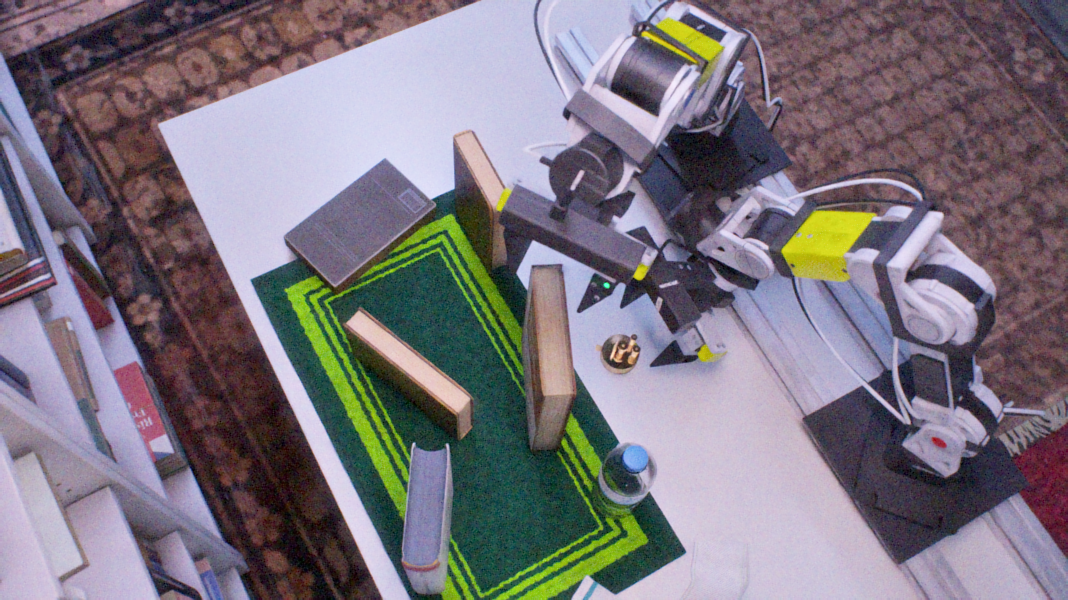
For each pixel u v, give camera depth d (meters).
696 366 1.278
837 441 1.200
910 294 0.916
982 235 2.228
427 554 0.957
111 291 2.038
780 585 1.172
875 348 1.270
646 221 1.360
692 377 1.271
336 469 1.193
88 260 1.848
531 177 1.376
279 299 1.273
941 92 2.383
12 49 2.260
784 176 1.356
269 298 1.273
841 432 1.205
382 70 1.432
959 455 1.067
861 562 1.189
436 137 1.392
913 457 1.129
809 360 1.291
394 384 1.205
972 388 1.058
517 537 1.170
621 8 1.507
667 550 1.176
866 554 1.193
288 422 1.951
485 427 1.222
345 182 1.354
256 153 1.363
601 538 1.176
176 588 1.245
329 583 1.832
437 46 1.456
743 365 1.283
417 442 1.209
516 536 1.171
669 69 0.847
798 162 2.276
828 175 2.267
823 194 2.245
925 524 1.156
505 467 1.204
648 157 0.851
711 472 1.222
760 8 2.451
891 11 2.475
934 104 2.367
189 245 2.091
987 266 2.196
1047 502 1.985
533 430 1.136
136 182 2.143
